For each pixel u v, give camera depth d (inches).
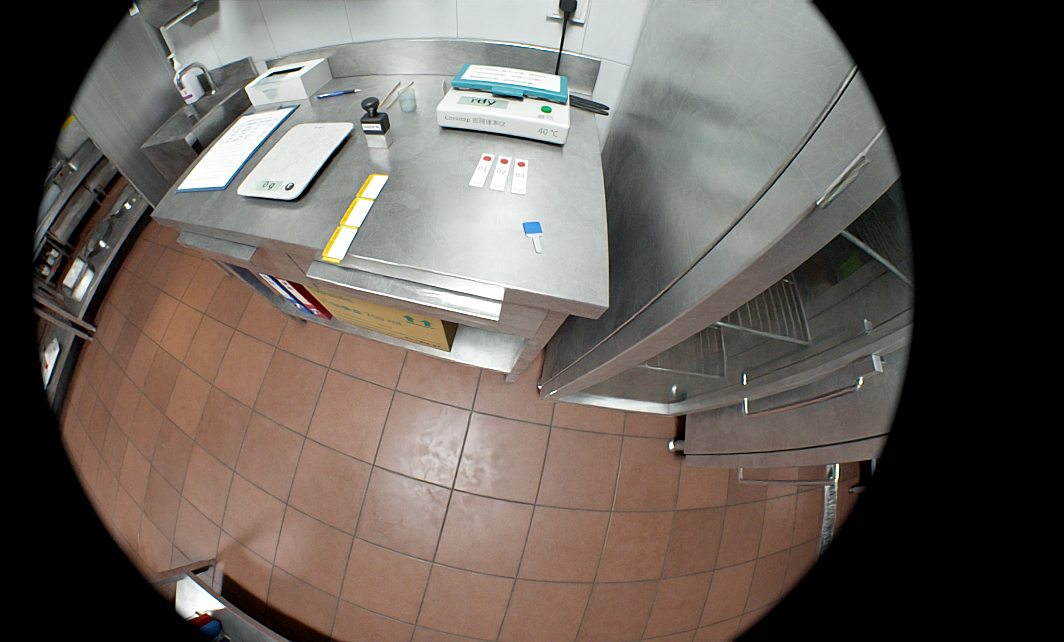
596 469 34.78
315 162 17.15
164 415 34.61
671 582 24.08
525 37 20.56
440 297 15.22
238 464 32.91
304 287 30.65
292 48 23.44
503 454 36.39
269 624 19.39
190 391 37.75
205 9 16.67
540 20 18.79
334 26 21.27
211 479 30.75
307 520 30.16
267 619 19.85
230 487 30.75
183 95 24.55
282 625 19.85
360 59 24.27
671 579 24.37
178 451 31.87
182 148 21.59
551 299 13.49
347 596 24.66
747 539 24.90
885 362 7.54
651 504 31.30
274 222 15.53
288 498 31.47
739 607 17.95
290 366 41.70
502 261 14.06
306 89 23.43
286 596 22.99
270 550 26.69
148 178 26.37
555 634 21.96
